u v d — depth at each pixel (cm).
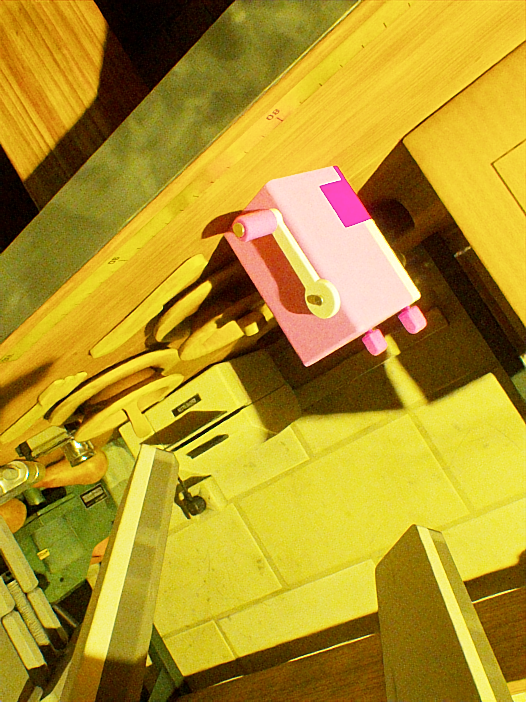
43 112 28.9
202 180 23.0
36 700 55.8
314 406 108.6
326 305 26.9
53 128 28.8
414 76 25.6
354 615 112.5
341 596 113.0
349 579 111.6
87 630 8.1
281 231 27.2
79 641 9.3
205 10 104.4
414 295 29.8
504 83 30.2
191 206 25.0
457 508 99.9
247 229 25.8
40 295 26.1
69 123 28.3
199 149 21.2
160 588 134.0
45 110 28.8
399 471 103.4
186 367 72.5
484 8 23.1
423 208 61.8
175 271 32.0
